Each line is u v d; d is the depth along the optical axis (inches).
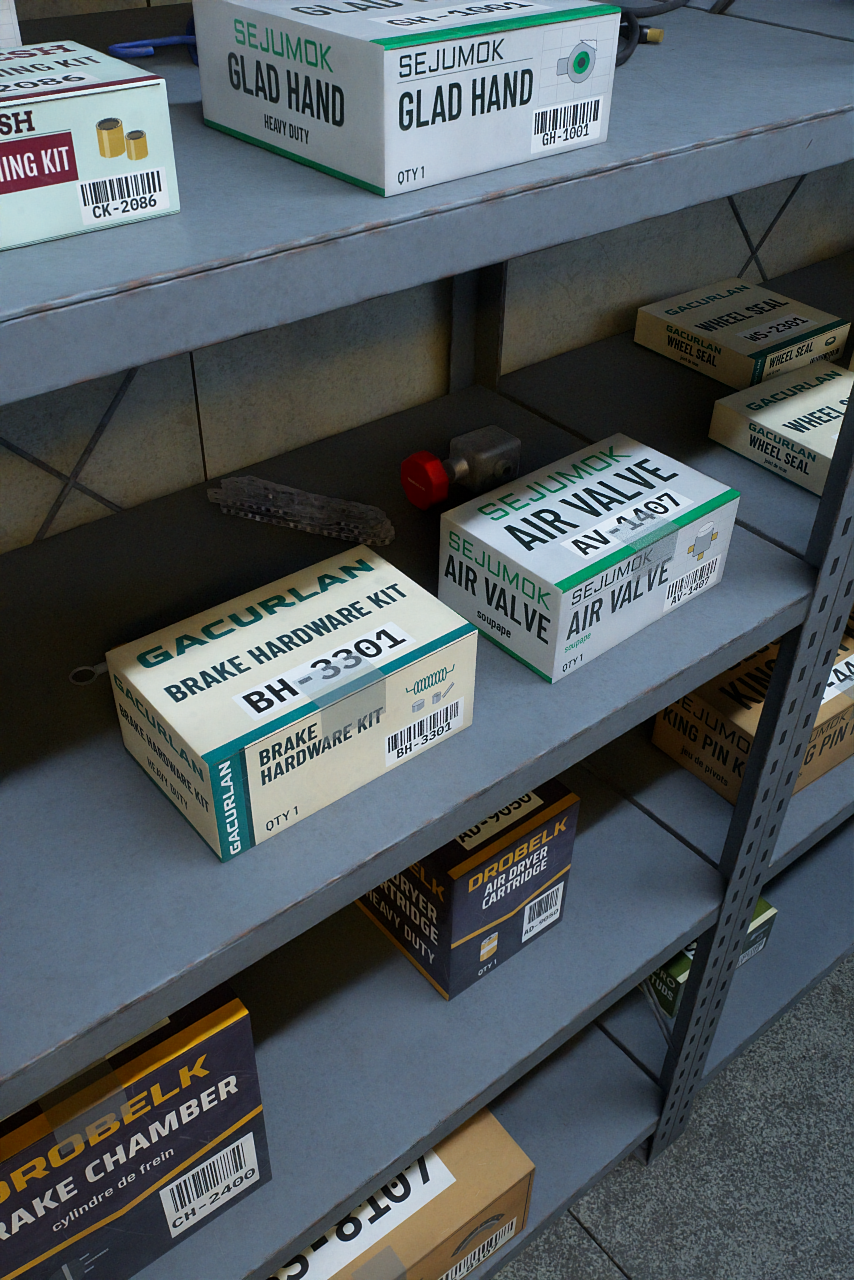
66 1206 30.02
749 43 28.85
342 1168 36.91
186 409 39.61
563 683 32.02
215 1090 31.62
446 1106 38.65
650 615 33.93
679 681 32.87
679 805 49.85
